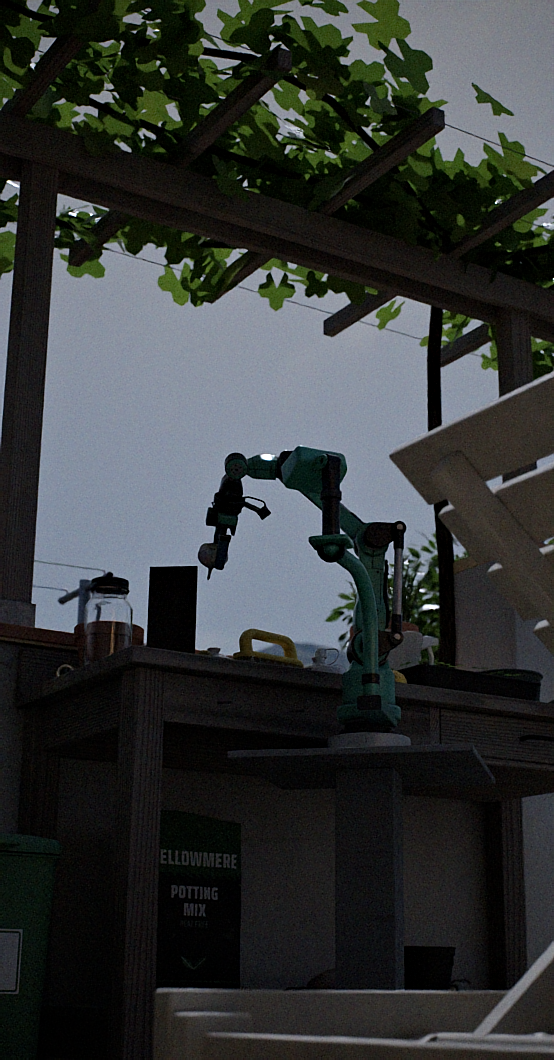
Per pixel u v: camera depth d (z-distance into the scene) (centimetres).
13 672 298.9
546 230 423.2
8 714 296.1
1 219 384.2
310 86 330.1
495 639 376.5
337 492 234.4
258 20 319.7
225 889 284.2
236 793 319.6
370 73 343.4
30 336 327.7
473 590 387.4
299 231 373.5
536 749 301.5
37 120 361.1
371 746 249.9
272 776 261.6
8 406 324.3
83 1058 253.1
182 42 309.9
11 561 311.9
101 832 300.5
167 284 423.5
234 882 286.2
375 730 253.8
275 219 370.3
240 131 341.0
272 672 268.0
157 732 255.7
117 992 242.4
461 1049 88.7
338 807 250.1
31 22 321.6
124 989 240.8
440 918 340.2
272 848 321.0
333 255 391.0
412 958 301.2
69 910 292.6
